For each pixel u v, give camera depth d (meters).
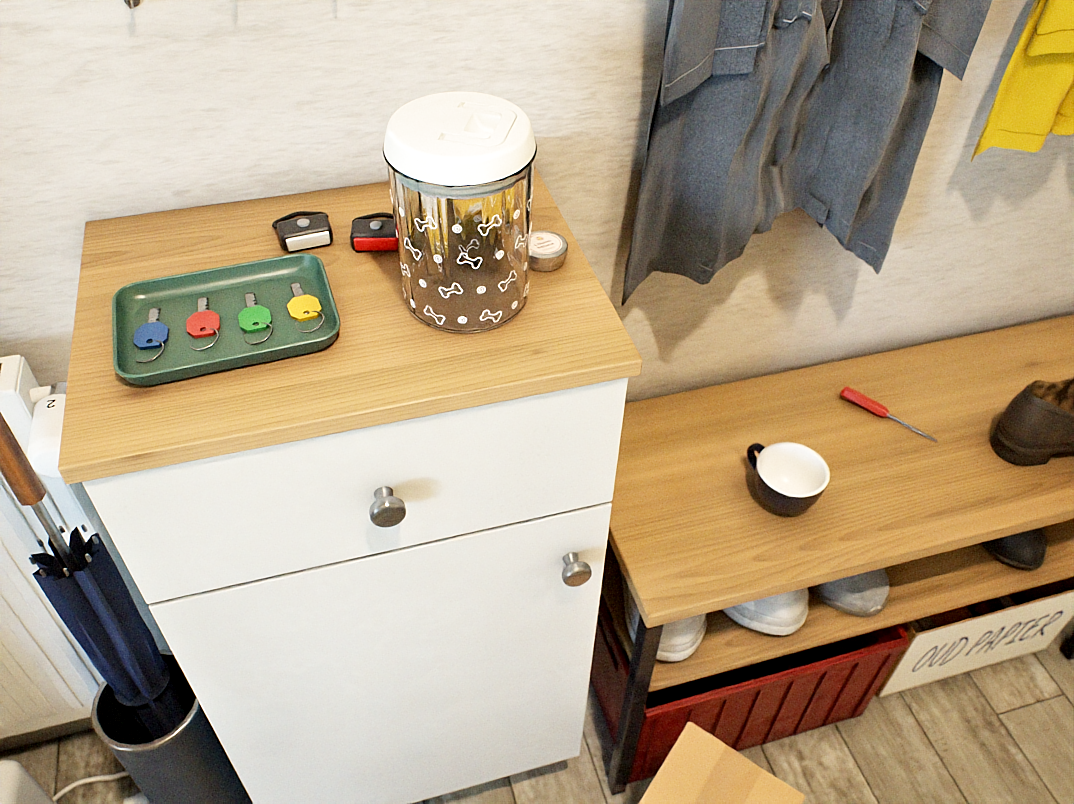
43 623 1.060
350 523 0.747
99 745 1.363
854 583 1.189
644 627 0.993
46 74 0.728
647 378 1.198
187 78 0.761
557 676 1.049
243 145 0.816
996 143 0.999
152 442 0.630
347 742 1.014
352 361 0.694
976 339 1.312
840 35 0.829
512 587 0.887
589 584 0.925
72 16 0.704
